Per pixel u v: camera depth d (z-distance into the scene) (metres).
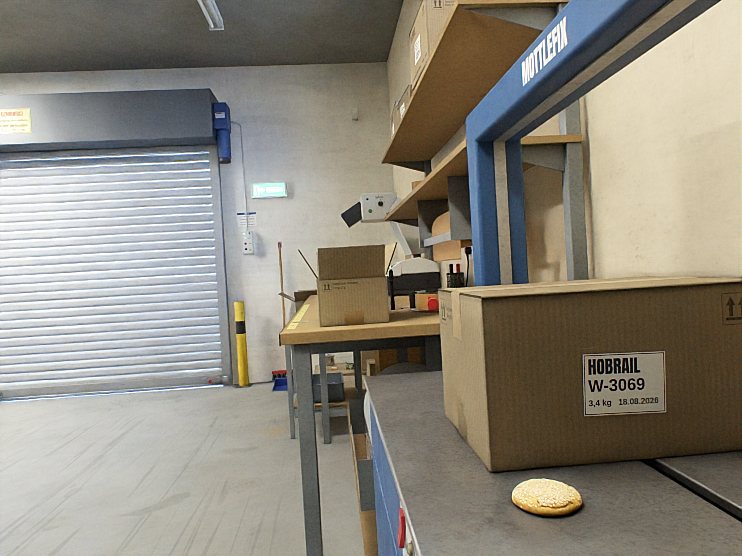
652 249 1.132
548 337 0.625
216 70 5.198
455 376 0.773
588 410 0.628
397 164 3.296
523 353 0.623
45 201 5.032
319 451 3.134
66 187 5.043
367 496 1.370
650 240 1.137
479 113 1.064
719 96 0.917
